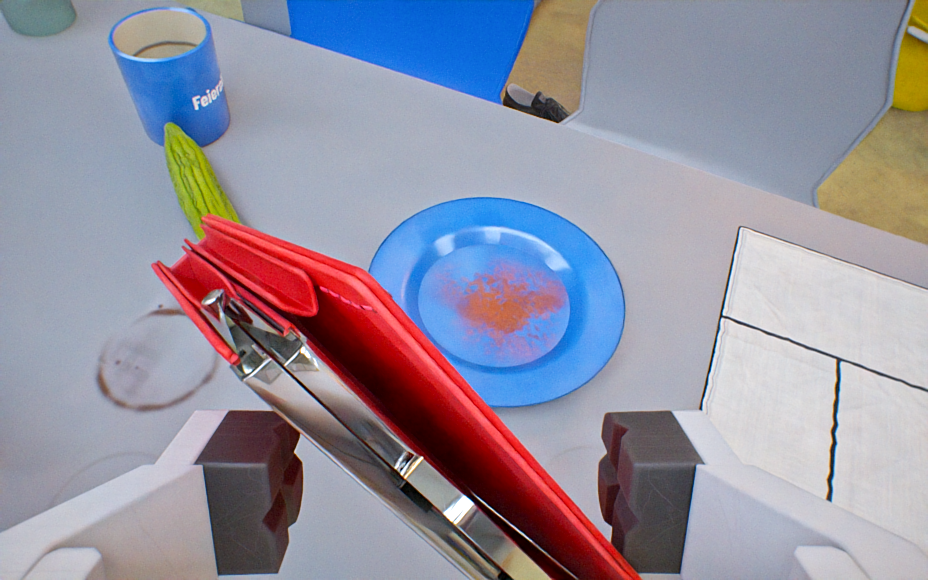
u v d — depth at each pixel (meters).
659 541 0.088
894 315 0.544
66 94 0.634
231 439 0.089
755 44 0.911
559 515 0.082
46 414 0.434
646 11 0.932
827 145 0.936
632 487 0.086
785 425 0.472
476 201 0.560
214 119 0.590
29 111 0.615
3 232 0.525
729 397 0.483
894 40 0.820
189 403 0.447
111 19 0.717
